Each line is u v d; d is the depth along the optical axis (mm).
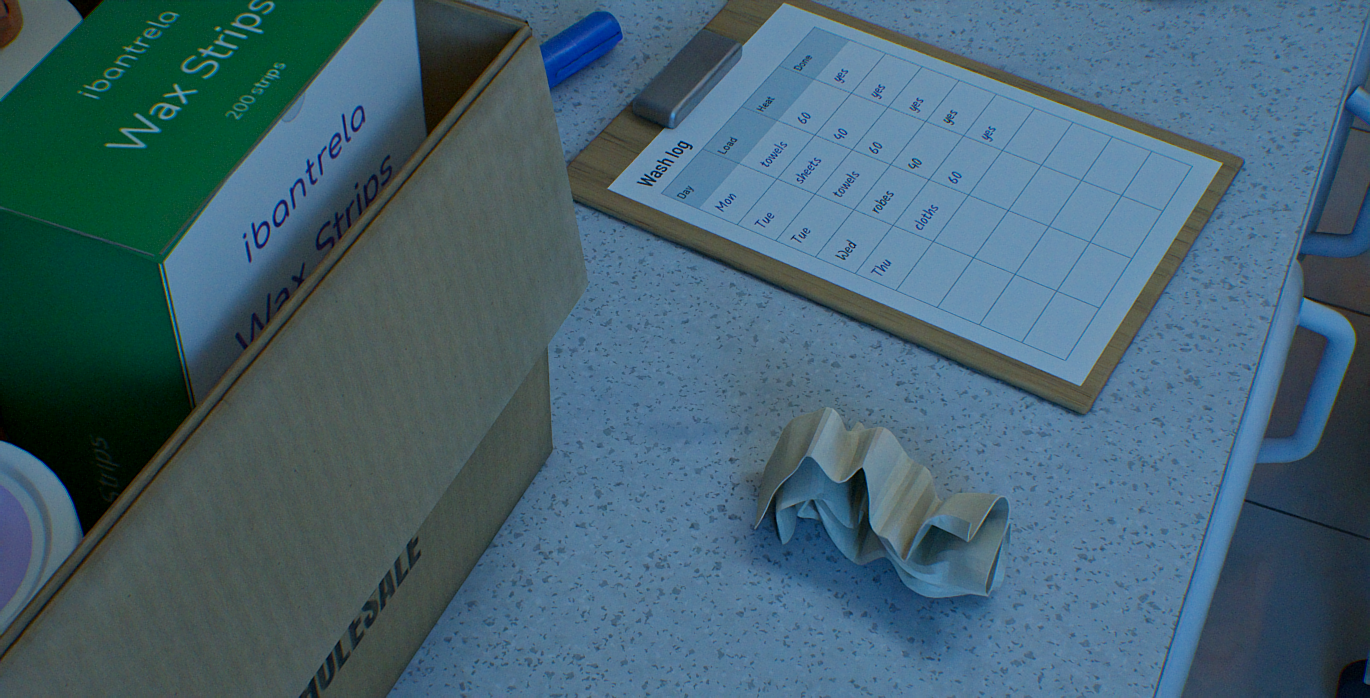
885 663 661
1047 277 782
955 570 653
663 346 760
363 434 538
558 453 722
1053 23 903
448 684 653
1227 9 912
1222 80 876
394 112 570
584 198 812
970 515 653
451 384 575
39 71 518
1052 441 729
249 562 501
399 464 558
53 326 508
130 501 459
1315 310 1330
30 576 470
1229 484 1067
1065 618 675
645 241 800
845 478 665
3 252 494
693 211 806
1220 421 737
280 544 513
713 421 734
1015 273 783
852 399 742
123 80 516
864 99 856
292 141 517
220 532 488
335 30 532
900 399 743
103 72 518
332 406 521
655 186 816
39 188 487
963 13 907
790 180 820
